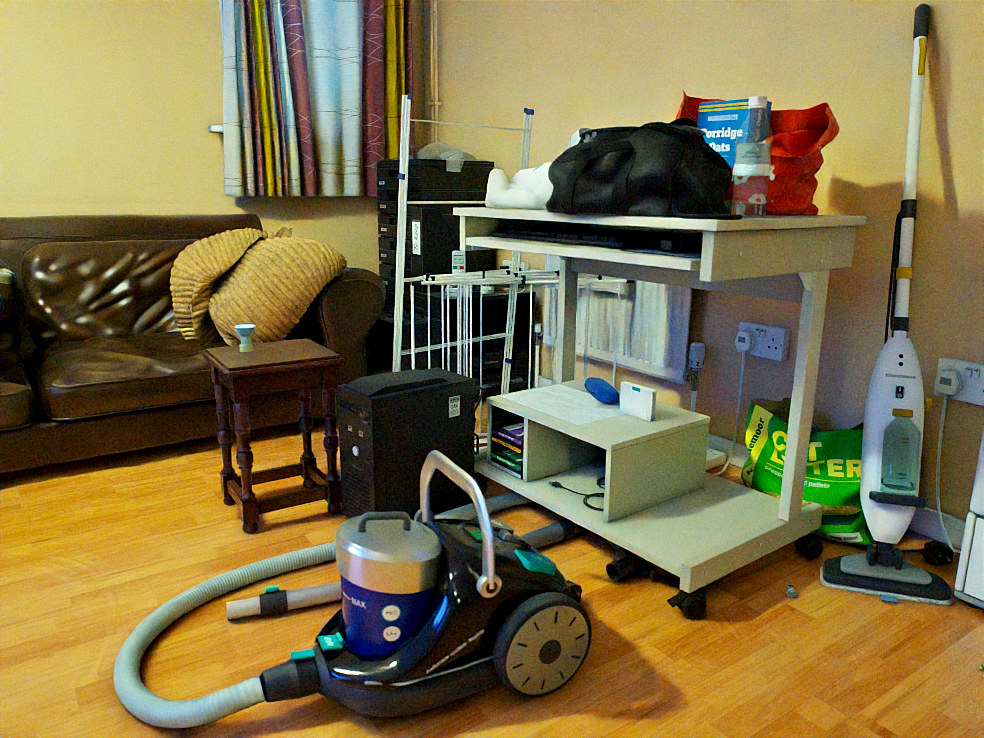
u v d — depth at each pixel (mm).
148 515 1842
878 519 1544
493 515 1864
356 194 3257
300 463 1999
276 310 2292
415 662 1101
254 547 1685
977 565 1440
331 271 2349
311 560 1590
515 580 1168
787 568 1619
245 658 1289
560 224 1982
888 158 1749
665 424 1697
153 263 2616
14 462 1979
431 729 1125
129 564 1603
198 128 2923
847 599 1498
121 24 2703
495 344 2904
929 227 1693
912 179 1599
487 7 2969
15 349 2404
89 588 1506
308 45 3043
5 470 1971
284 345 1870
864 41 1760
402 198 2159
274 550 1672
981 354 1637
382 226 3112
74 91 2662
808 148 1441
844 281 1878
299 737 1105
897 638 1369
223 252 2431
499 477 1854
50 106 2629
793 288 1507
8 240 2469
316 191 3202
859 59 1776
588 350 2606
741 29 2030
